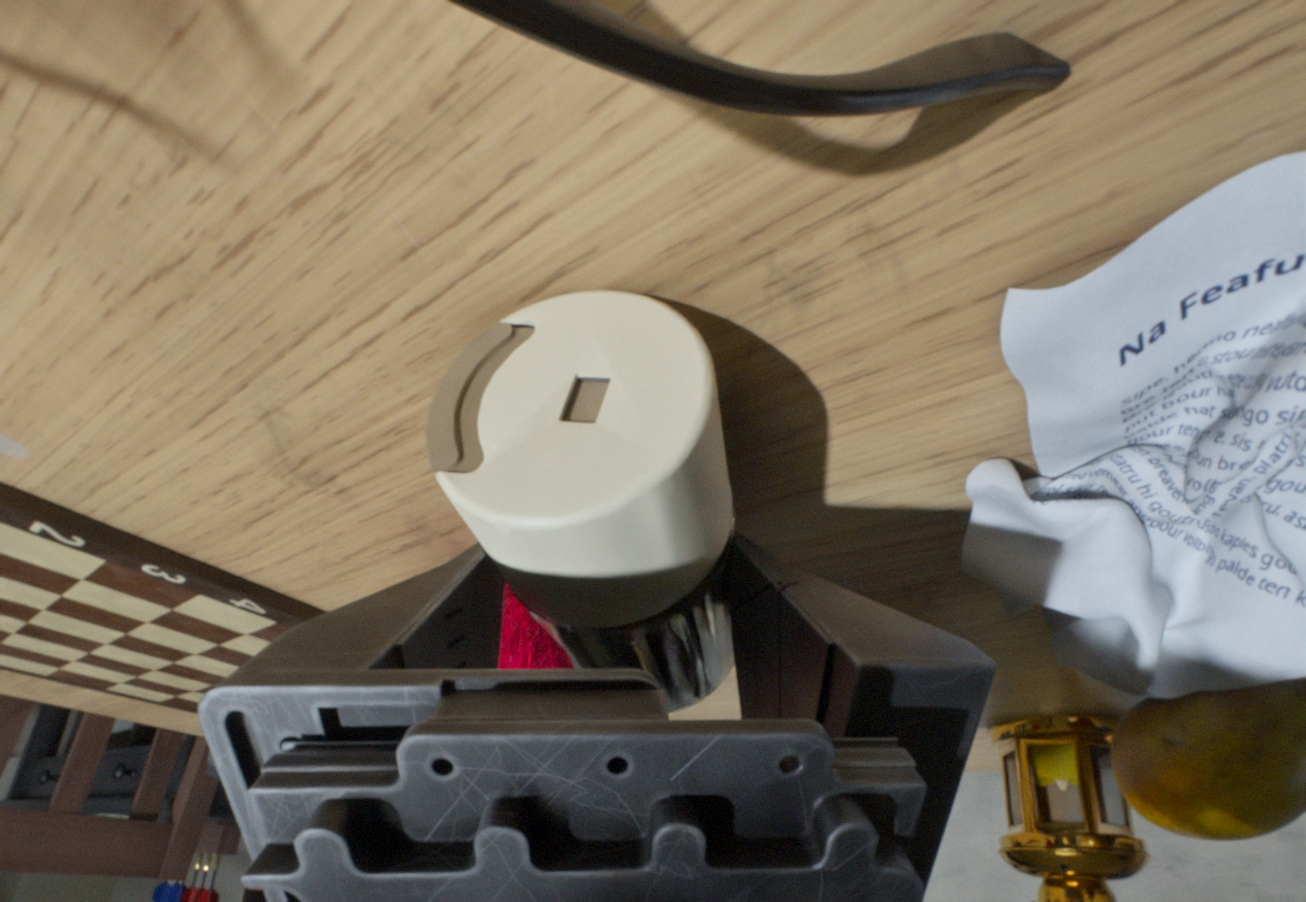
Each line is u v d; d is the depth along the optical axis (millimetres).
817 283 119
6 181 112
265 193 111
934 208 105
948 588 230
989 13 82
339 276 126
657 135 98
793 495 183
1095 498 154
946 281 117
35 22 90
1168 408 140
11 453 192
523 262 120
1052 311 113
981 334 127
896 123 94
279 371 151
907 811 75
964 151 97
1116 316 114
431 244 118
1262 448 113
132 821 856
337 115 98
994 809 648
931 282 117
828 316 126
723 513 133
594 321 119
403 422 166
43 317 141
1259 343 120
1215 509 130
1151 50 84
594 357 116
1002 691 333
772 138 97
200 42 91
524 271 122
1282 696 219
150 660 368
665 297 125
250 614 285
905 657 87
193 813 906
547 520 105
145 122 101
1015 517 155
